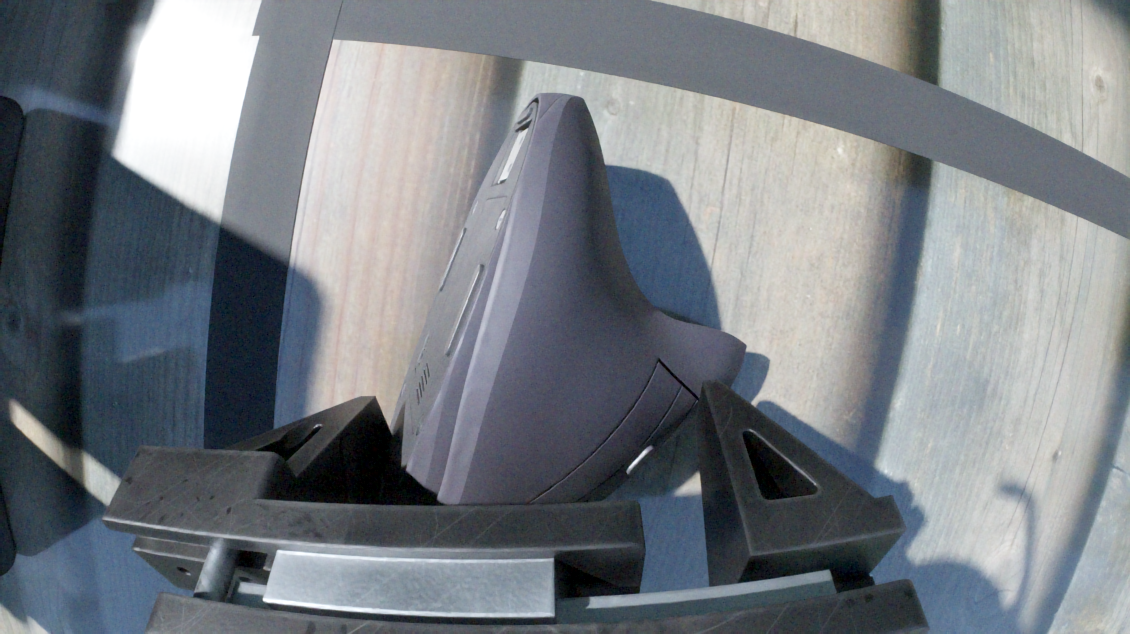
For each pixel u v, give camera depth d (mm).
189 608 57
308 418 110
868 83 151
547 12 148
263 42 146
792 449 105
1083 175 155
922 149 153
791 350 157
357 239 152
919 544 164
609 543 66
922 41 150
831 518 91
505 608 62
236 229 150
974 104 152
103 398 153
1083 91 152
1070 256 157
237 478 74
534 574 65
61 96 144
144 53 145
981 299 157
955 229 155
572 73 149
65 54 143
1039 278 157
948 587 166
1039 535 166
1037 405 161
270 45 146
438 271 153
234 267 151
